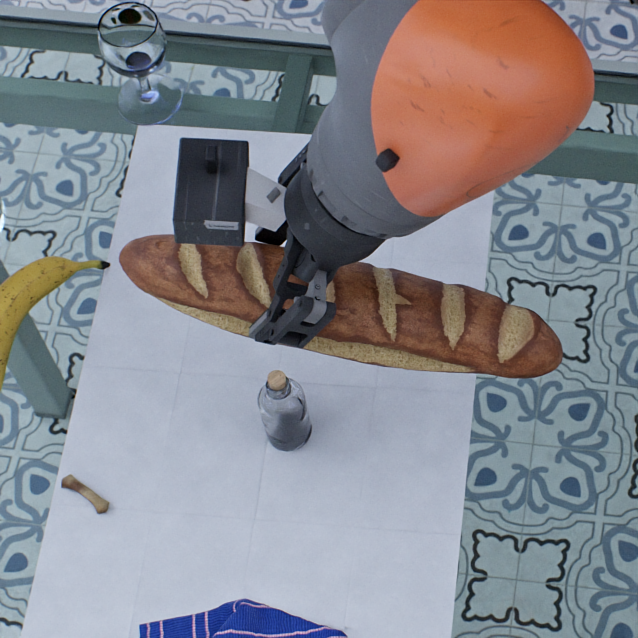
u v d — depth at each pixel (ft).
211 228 3.609
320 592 4.484
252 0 8.861
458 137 3.120
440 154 3.167
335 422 4.742
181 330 4.899
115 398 4.787
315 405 4.770
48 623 4.446
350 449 4.699
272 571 4.516
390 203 3.393
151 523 4.590
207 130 5.265
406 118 3.155
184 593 4.486
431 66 3.100
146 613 4.458
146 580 4.506
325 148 3.438
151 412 4.763
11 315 4.822
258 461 4.682
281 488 4.640
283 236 4.106
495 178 3.248
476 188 3.282
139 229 5.079
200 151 3.666
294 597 4.478
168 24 5.480
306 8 8.829
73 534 4.575
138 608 4.466
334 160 3.415
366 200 3.418
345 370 4.826
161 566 4.526
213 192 3.621
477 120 3.086
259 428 4.734
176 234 3.633
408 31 3.137
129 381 4.815
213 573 4.514
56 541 4.565
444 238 5.052
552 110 3.128
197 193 3.616
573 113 3.187
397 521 4.586
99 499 4.596
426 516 4.593
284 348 4.865
